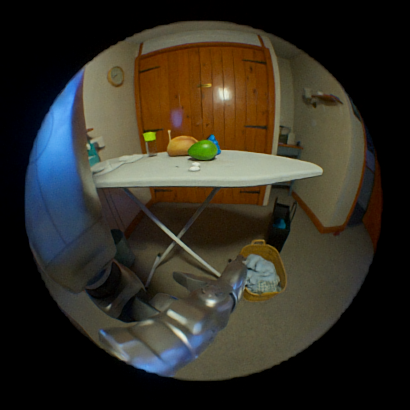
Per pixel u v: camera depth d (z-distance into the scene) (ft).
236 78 3.356
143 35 1.590
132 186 1.141
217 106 3.977
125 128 3.869
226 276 0.648
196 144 1.348
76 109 0.204
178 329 0.243
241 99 3.743
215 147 1.358
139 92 3.810
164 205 6.108
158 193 6.070
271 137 4.224
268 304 2.305
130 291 0.644
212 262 3.485
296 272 2.864
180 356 0.167
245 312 2.240
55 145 0.181
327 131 3.200
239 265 0.740
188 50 2.837
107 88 2.474
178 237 2.411
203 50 2.818
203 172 1.122
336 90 1.590
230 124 4.256
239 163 1.341
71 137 0.225
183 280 0.741
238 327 1.961
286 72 4.104
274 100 3.514
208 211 5.577
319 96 2.519
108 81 2.353
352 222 3.957
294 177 1.136
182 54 2.949
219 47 2.680
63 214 0.248
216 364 1.196
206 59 3.047
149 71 3.342
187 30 2.046
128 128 4.031
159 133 4.657
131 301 0.654
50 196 0.200
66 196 0.253
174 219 5.196
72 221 0.280
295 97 4.706
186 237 4.351
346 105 1.526
